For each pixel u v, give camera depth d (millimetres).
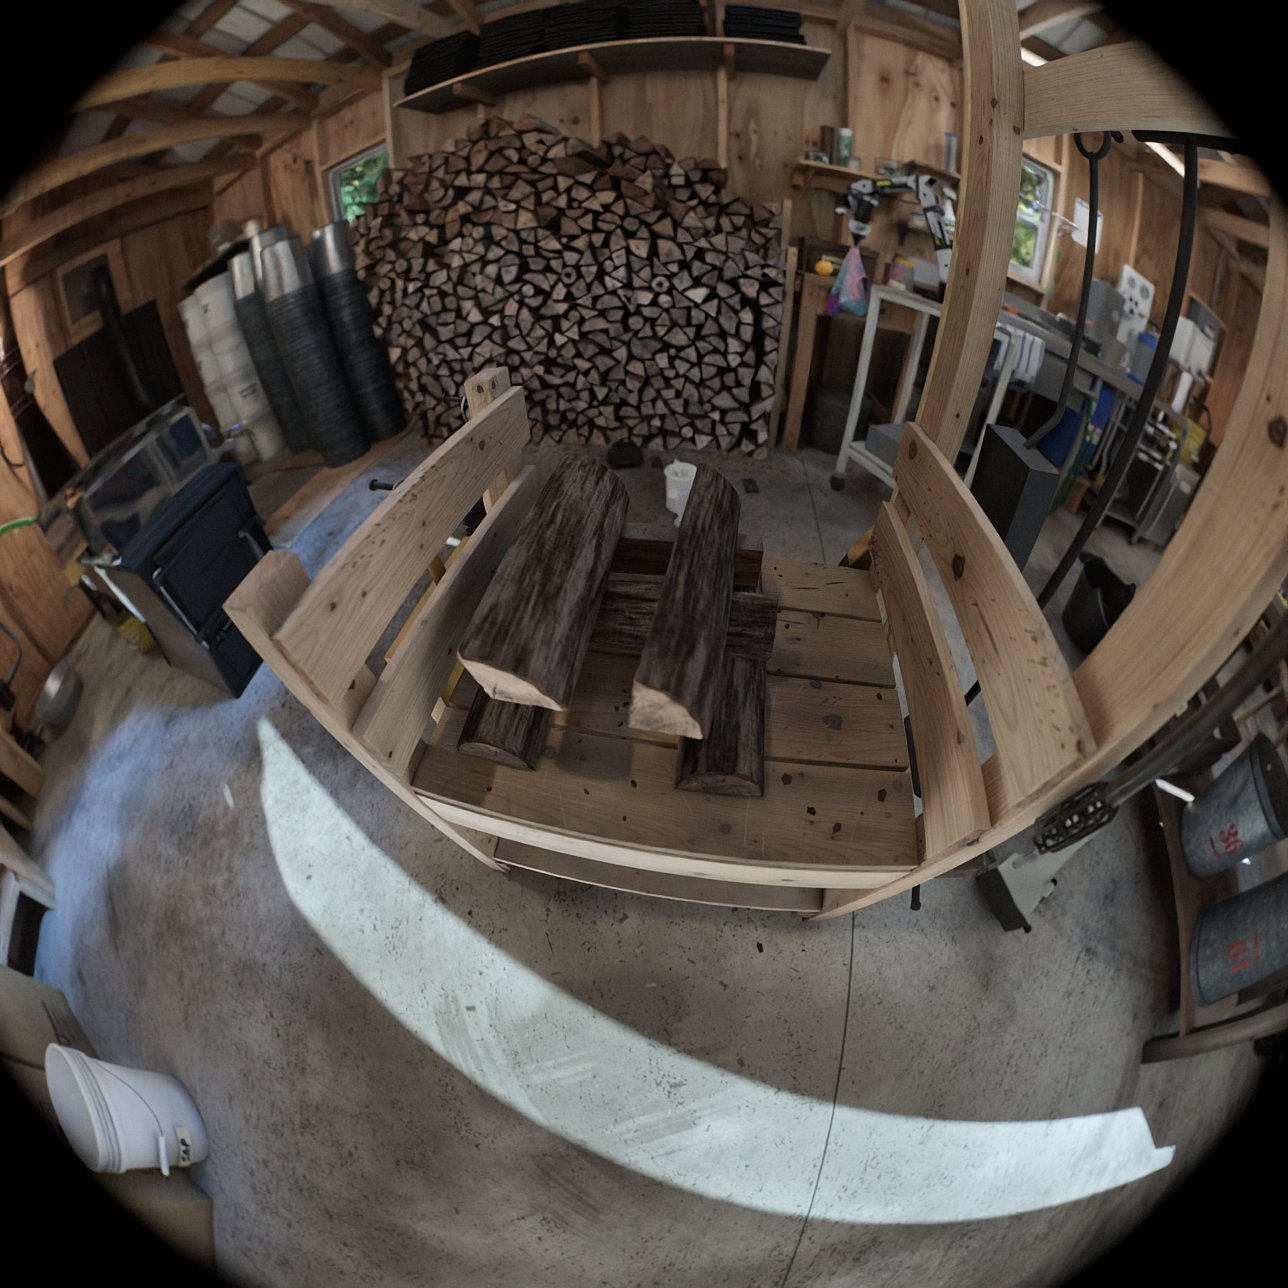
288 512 1761
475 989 610
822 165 1091
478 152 955
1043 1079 319
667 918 714
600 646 577
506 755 450
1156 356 133
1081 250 973
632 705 342
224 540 913
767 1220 270
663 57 842
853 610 611
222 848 714
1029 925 526
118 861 579
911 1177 270
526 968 646
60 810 584
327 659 295
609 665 556
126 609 952
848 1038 522
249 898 648
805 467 1799
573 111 1205
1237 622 75
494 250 1296
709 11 606
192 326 1500
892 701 505
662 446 1870
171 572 738
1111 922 504
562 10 553
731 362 1533
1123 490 1477
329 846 771
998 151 158
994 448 421
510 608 369
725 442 1843
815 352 2060
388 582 363
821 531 1477
